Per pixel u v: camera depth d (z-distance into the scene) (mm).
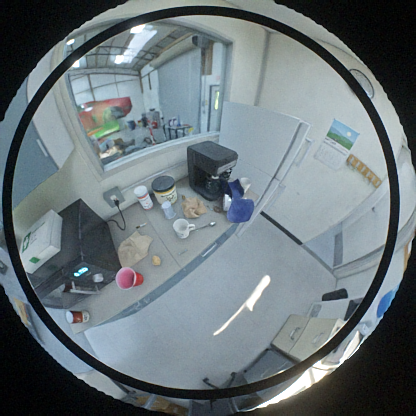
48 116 118
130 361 427
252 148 723
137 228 636
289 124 454
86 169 420
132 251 538
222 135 856
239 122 679
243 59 495
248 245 1461
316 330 355
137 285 397
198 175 782
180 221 600
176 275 688
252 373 319
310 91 502
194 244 588
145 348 592
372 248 477
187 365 503
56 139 173
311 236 1191
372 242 513
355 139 405
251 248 1430
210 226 665
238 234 1459
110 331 633
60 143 196
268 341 636
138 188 631
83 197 476
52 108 132
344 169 607
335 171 691
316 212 1029
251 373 324
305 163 920
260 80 725
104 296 361
